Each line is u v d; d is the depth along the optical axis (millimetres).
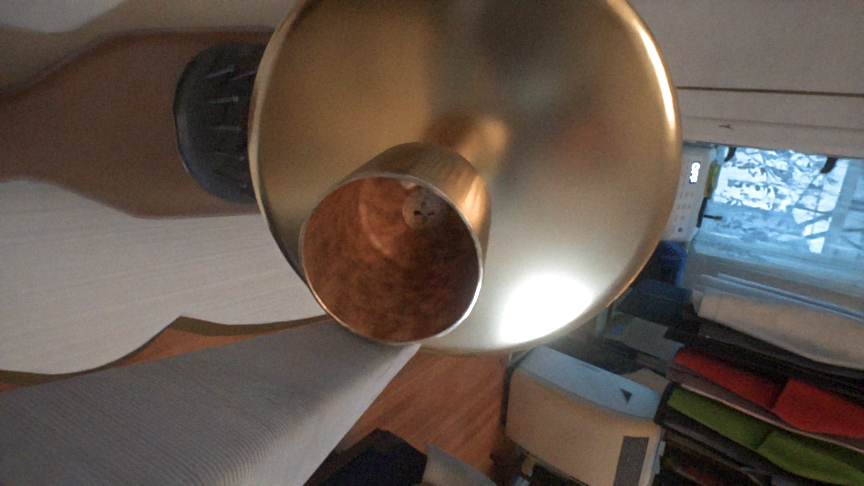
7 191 117
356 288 68
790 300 1873
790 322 1606
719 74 656
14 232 120
